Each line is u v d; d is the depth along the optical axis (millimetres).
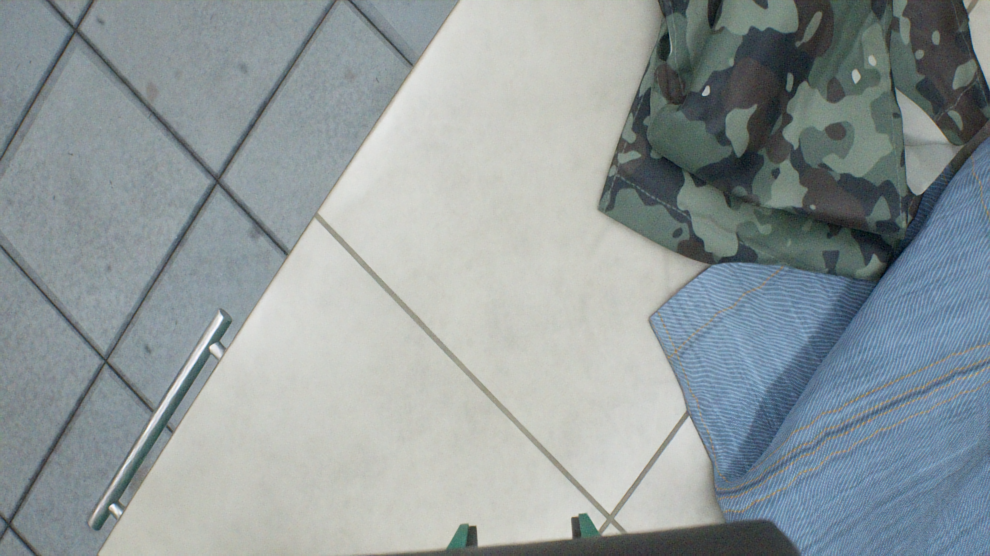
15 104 1286
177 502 451
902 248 424
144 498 451
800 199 404
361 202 433
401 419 443
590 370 438
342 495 448
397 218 433
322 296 438
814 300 426
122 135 1286
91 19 1271
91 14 1270
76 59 1277
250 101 1276
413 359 440
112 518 1343
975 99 416
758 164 409
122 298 1309
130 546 454
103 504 603
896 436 392
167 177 1290
